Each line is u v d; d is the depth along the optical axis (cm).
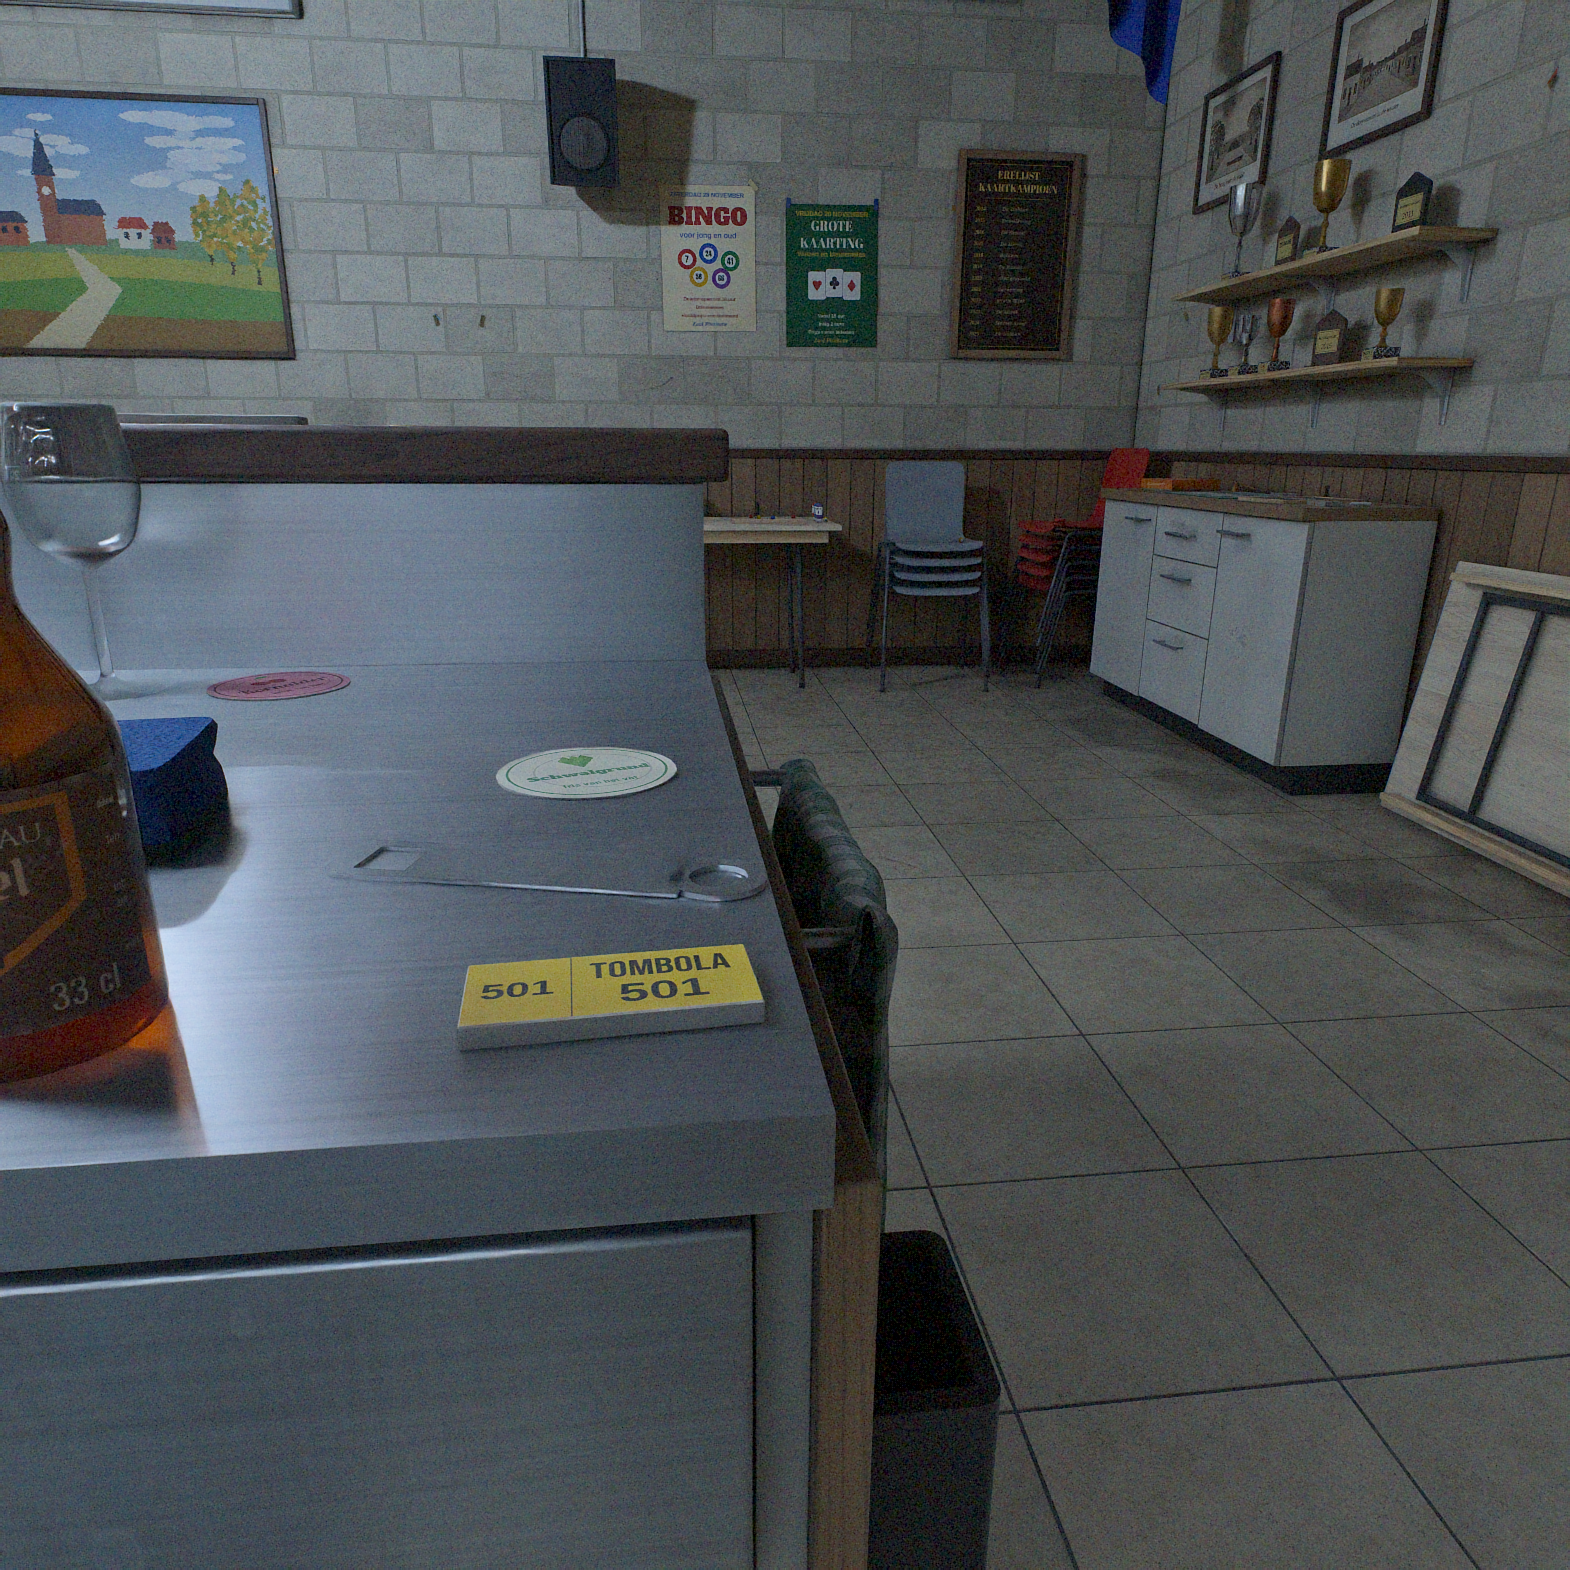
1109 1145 173.7
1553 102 284.3
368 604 84.0
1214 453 454.9
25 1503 29.1
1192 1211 158.7
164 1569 30.4
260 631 83.6
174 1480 29.5
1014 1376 130.4
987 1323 138.3
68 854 29.1
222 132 449.3
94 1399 28.4
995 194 492.0
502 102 459.2
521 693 76.3
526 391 493.6
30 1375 28.0
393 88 452.8
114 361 470.1
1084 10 475.2
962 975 229.1
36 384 469.0
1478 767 302.2
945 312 505.4
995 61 476.9
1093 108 487.2
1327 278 375.0
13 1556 29.6
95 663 82.8
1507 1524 112.9
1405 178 339.7
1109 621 464.4
